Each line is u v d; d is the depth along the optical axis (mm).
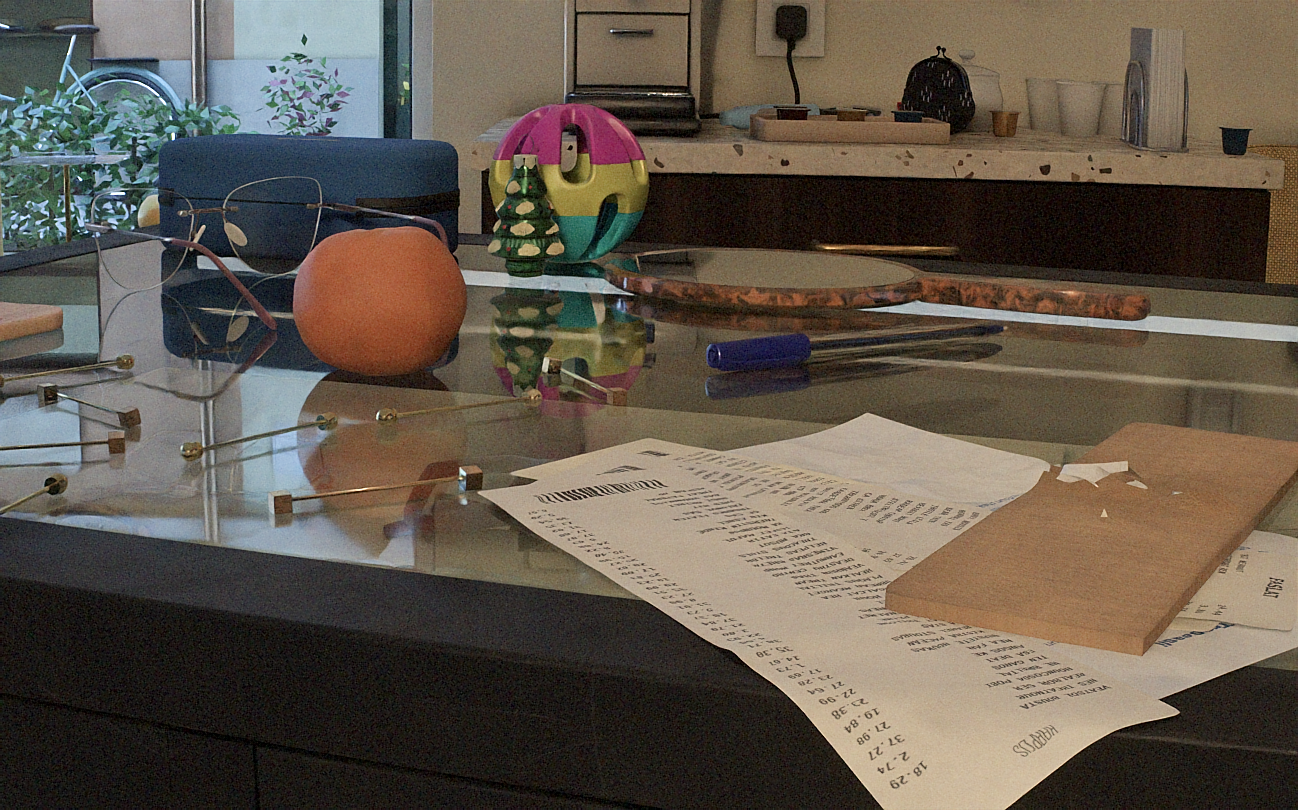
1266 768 329
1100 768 339
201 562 432
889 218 1839
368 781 396
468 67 2225
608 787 374
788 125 1852
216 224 969
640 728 369
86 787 423
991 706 346
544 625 393
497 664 377
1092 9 2203
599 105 1887
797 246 1845
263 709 398
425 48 2408
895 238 1843
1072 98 2052
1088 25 2207
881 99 2229
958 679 359
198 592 410
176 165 973
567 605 407
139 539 449
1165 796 336
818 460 540
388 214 869
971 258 1846
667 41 1989
